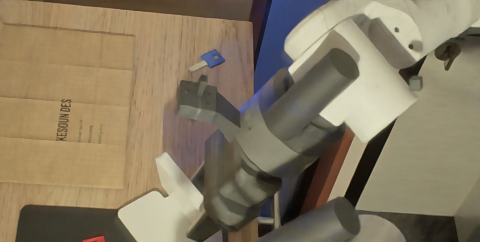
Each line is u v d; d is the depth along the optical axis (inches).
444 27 34.27
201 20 47.83
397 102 30.52
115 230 39.23
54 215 39.21
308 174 72.01
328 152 67.67
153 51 45.95
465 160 71.86
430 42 33.71
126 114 43.04
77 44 45.21
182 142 42.75
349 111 30.96
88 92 43.48
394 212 78.11
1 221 38.72
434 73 62.98
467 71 62.89
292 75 31.71
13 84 43.06
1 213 38.95
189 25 47.46
